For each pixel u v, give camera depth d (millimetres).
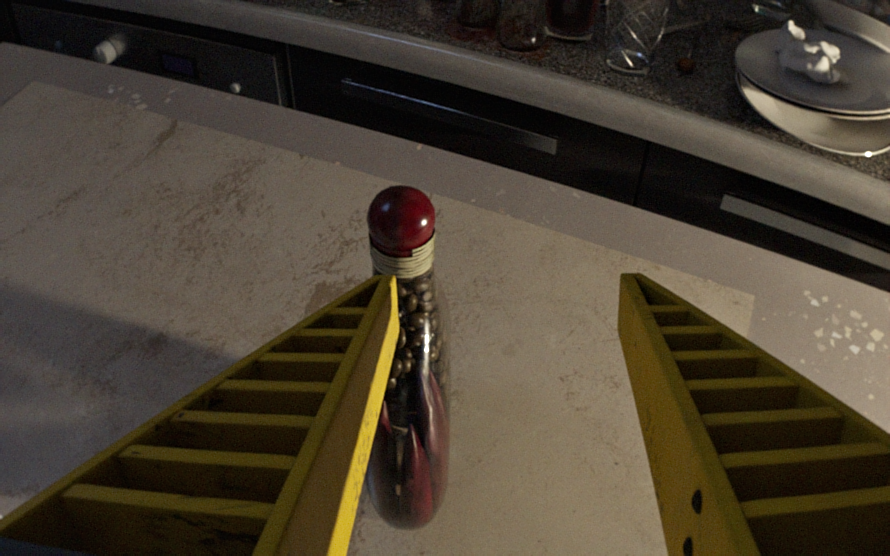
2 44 957
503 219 700
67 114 820
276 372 116
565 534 492
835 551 74
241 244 674
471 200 718
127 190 724
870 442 83
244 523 77
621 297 148
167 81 863
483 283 646
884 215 669
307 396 105
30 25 1124
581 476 523
